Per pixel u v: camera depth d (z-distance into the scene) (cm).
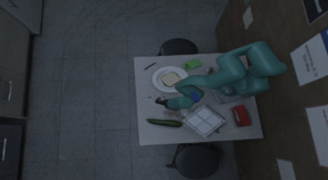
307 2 90.9
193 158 157.8
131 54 227.5
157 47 230.3
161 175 195.6
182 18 240.5
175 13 242.1
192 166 156.2
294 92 104.4
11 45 187.7
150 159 199.2
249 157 165.9
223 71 86.0
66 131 204.8
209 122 129.7
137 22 238.1
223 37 206.9
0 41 174.7
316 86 89.5
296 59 100.9
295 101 104.2
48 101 212.3
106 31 234.4
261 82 98.0
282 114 116.2
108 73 221.3
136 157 199.5
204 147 159.7
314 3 87.0
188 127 135.0
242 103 139.7
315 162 93.6
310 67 92.0
